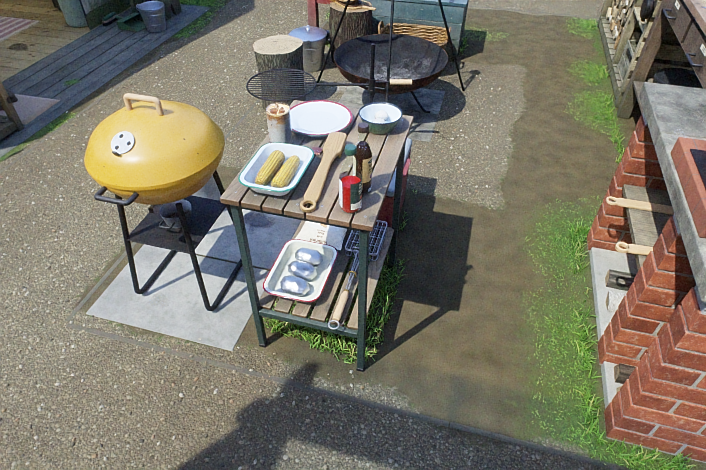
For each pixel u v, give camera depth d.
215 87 3.610
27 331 2.030
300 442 1.690
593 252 2.300
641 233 1.850
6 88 3.408
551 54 4.019
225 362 1.921
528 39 4.247
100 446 1.679
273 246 2.386
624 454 1.642
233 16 4.669
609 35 4.049
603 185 2.740
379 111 1.726
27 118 3.247
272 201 1.439
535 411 1.769
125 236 1.934
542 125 3.208
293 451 1.668
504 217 2.544
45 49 4.088
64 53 4.029
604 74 3.730
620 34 3.855
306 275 1.868
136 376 1.877
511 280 2.228
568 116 3.292
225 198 1.449
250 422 1.743
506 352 1.951
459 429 1.722
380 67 3.372
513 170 2.845
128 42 4.191
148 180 1.611
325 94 3.527
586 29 4.405
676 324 1.346
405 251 2.365
